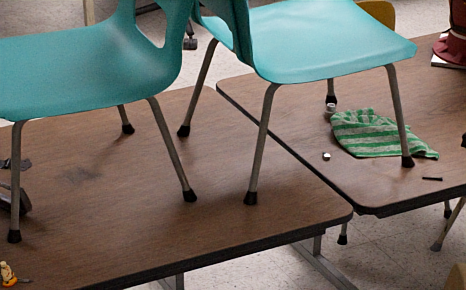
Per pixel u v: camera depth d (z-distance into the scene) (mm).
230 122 3201
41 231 2793
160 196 2913
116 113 3236
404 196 2918
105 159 3048
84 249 2737
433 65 3468
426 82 3385
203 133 3154
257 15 2935
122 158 3052
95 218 2836
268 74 2668
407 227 3917
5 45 2787
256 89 3348
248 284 3670
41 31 5060
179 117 3221
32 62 2736
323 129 3173
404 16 5194
